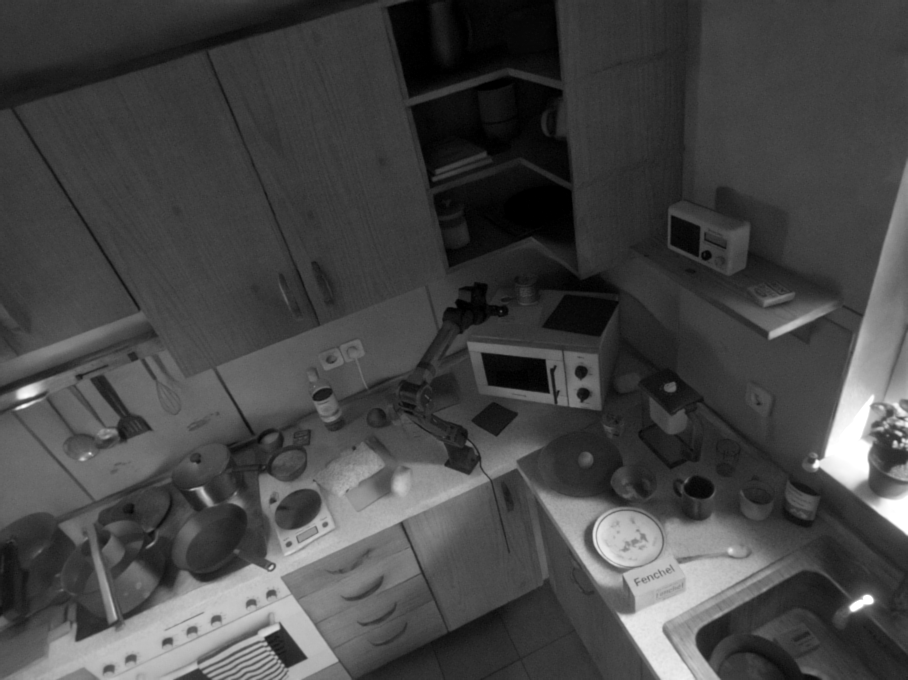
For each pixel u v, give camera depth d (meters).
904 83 0.900
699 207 1.334
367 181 1.461
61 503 1.989
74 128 1.179
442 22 1.466
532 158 1.576
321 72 1.294
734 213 1.363
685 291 1.652
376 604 1.961
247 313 1.523
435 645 2.294
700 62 1.283
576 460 1.744
